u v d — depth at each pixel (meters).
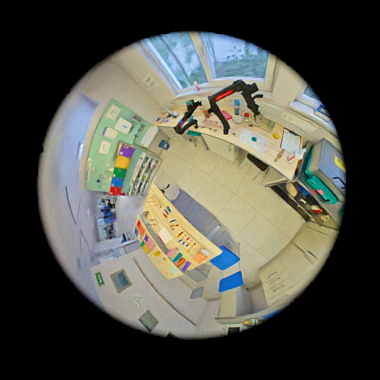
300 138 0.281
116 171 1.372
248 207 1.138
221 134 0.720
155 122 1.494
